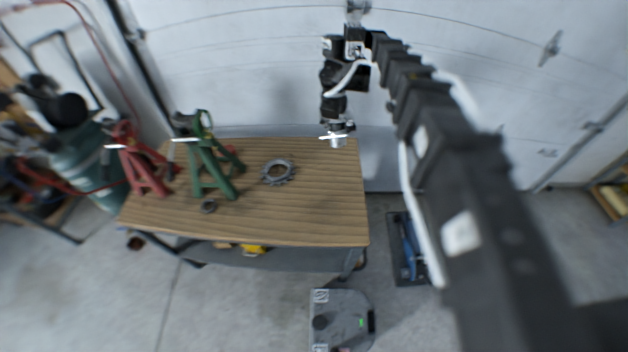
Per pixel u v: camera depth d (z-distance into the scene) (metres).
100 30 0.577
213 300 0.982
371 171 1.252
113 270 1.015
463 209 0.094
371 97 0.858
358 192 0.676
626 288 0.772
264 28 0.633
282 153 0.794
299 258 0.919
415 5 0.547
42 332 0.668
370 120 0.957
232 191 0.640
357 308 0.850
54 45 0.571
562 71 0.610
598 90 0.628
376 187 1.382
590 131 0.837
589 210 1.251
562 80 0.641
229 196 0.646
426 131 0.142
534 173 1.211
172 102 0.862
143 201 0.643
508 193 0.090
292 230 0.591
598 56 0.512
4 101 0.357
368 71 0.332
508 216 0.081
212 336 0.855
